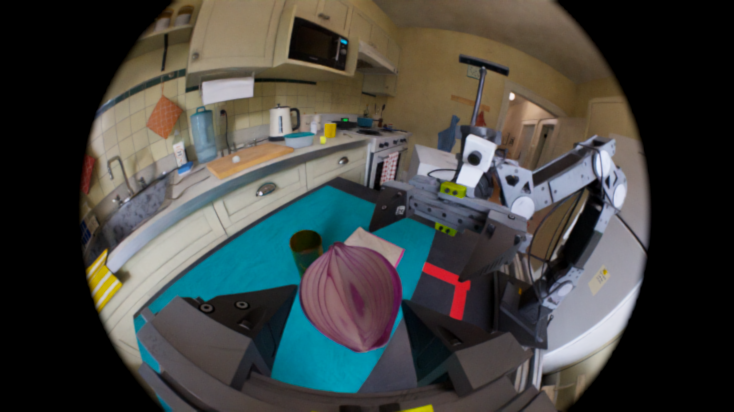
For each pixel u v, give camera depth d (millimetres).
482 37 915
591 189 83
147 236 161
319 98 1214
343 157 961
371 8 869
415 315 82
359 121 1585
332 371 191
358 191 736
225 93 441
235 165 448
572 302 252
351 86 1457
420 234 537
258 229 459
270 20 311
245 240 411
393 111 2299
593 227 77
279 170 607
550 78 623
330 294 92
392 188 204
